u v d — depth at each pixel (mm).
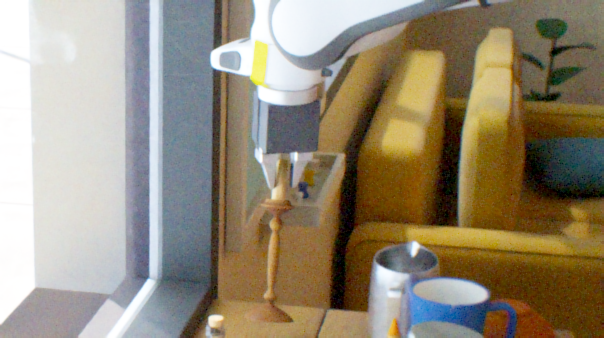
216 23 1751
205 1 1740
